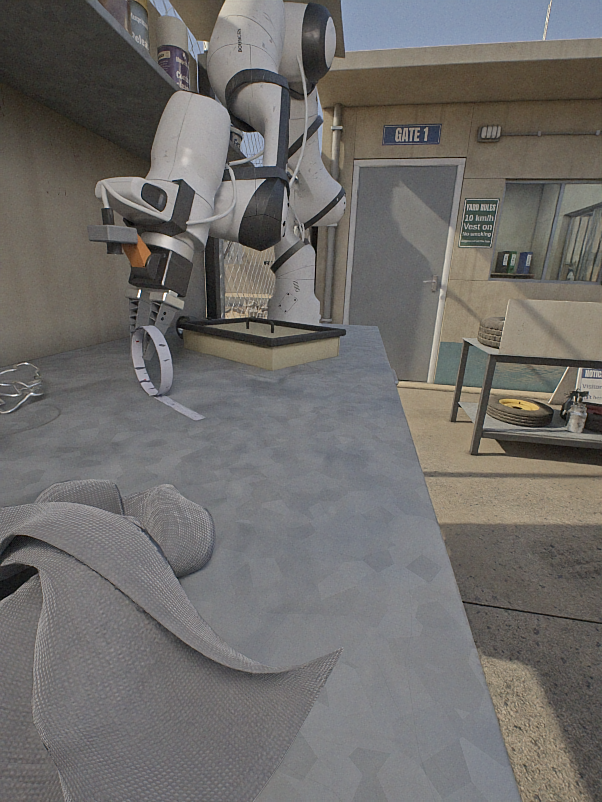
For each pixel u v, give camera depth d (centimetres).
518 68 252.2
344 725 11.7
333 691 12.7
